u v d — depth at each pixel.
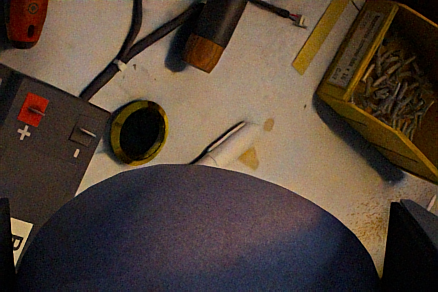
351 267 0.152
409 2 0.678
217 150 0.615
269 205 0.150
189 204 0.145
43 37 0.498
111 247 0.142
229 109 0.620
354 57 0.649
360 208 0.779
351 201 0.766
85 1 0.505
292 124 0.671
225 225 0.143
